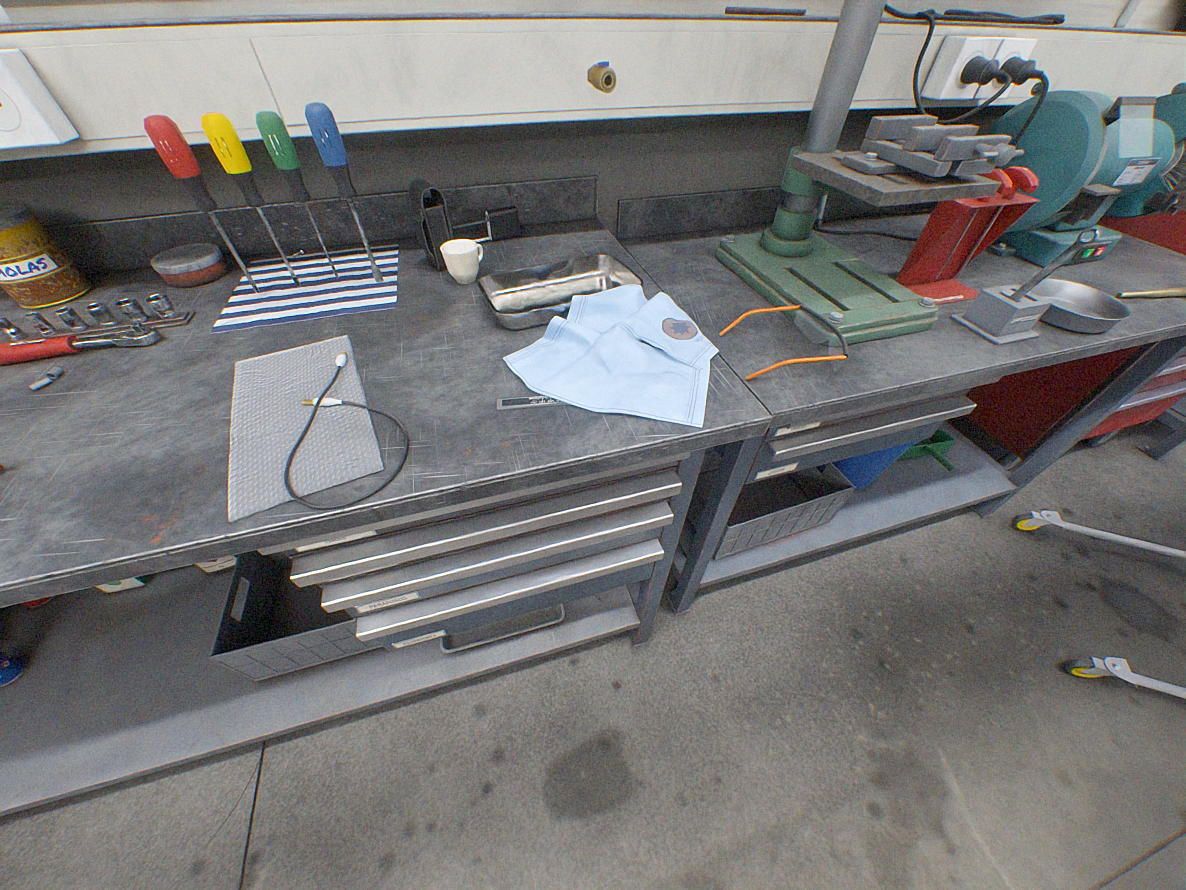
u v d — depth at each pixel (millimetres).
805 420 659
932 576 1329
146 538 375
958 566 1352
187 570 1137
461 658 993
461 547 548
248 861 873
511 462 440
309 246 811
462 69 577
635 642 1168
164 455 443
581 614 1066
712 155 919
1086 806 939
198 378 534
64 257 661
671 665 1148
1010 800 949
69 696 925
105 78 488
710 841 904
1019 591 1294
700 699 1092
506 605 771
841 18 617
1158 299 810
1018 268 896
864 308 698
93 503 400
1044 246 886
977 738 1032
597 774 984
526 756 1007
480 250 720
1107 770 984
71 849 878
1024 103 777
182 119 532
